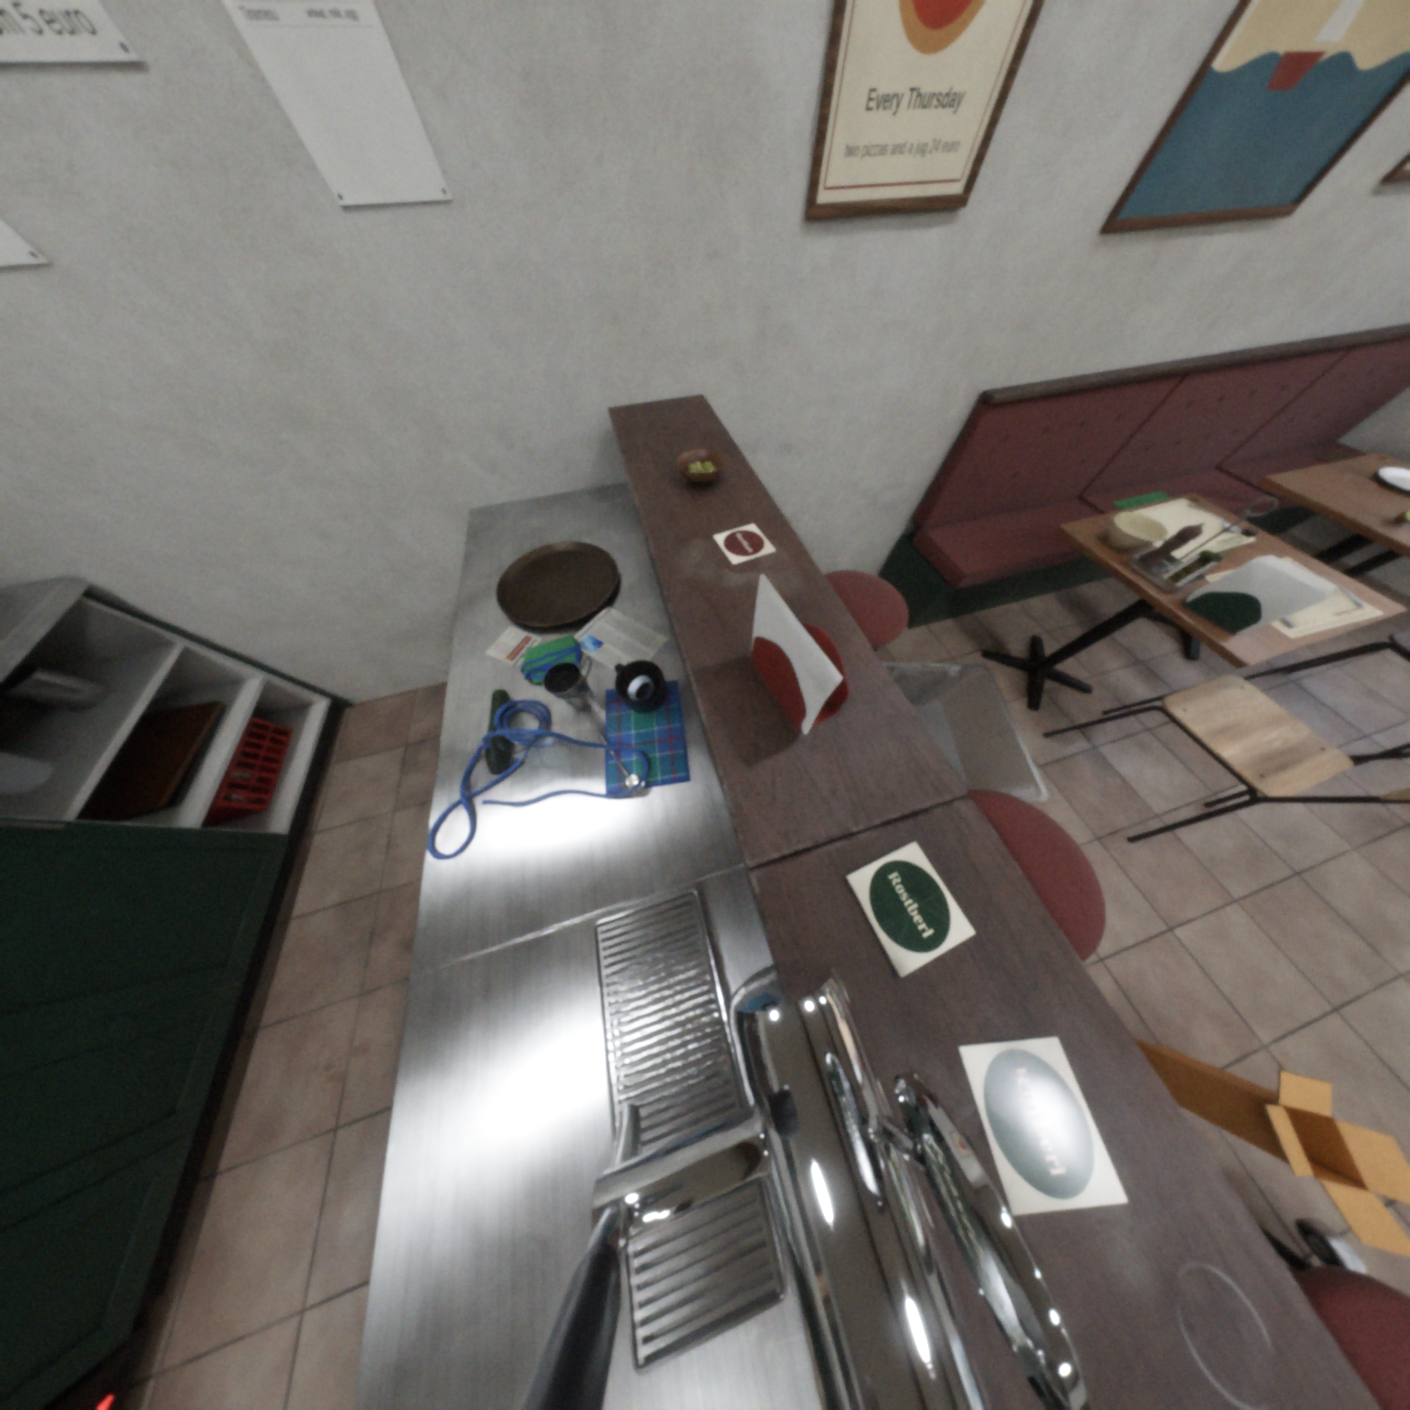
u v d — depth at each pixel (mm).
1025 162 814
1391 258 1281
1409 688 1707
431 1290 363
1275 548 1161
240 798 1334
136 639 1137
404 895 1313
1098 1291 236
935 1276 145
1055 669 1726
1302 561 1127
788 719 459
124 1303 788
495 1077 444
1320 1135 795
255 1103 1039
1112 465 1700
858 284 917
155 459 827
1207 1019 1103
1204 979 1153
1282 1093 798
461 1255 374
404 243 673
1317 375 1596
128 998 895
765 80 635
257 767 1374
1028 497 1717
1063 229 939
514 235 701
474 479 1052
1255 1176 941
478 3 518
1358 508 1267
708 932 519
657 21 564
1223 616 977
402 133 581
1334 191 1044
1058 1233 248
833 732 451
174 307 662
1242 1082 883
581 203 691
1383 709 1651
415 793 1512
